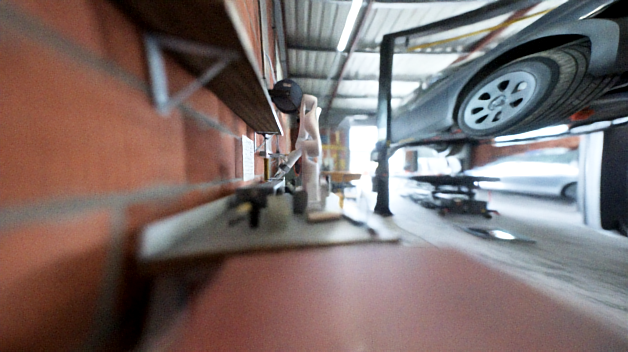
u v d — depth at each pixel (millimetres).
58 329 258
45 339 252
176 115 412
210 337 143
